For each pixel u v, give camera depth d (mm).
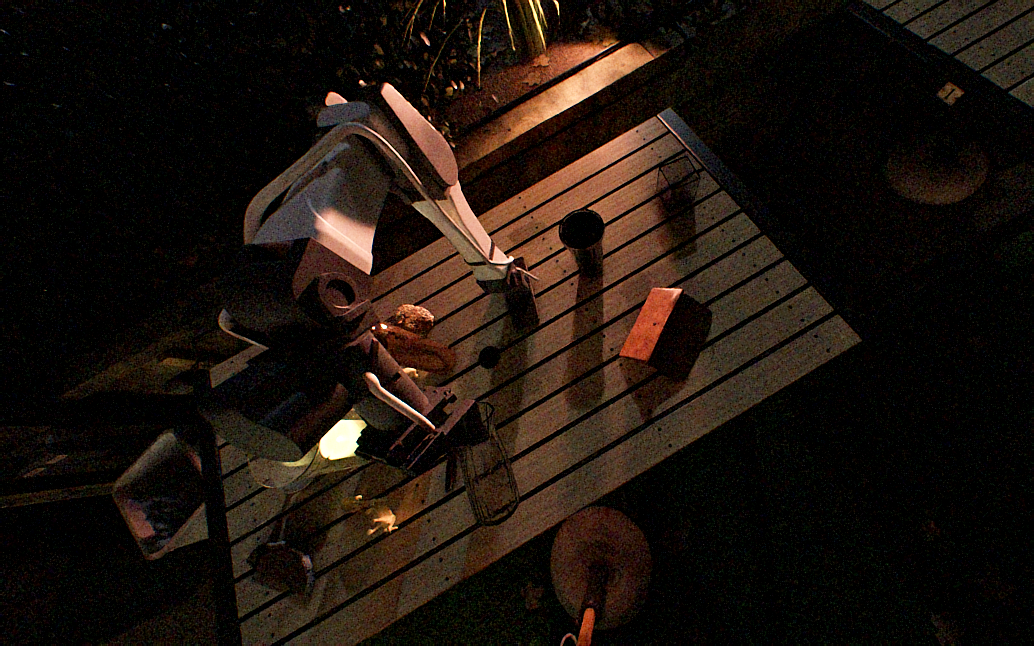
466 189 1086
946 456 1153
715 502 1204
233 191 840
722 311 652
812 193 1514
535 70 1089
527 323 695
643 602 1092
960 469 1136
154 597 1250
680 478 1255
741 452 1244
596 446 612
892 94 1607
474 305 741
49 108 641
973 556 1063
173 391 1135
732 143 1660
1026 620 1001
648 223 737
